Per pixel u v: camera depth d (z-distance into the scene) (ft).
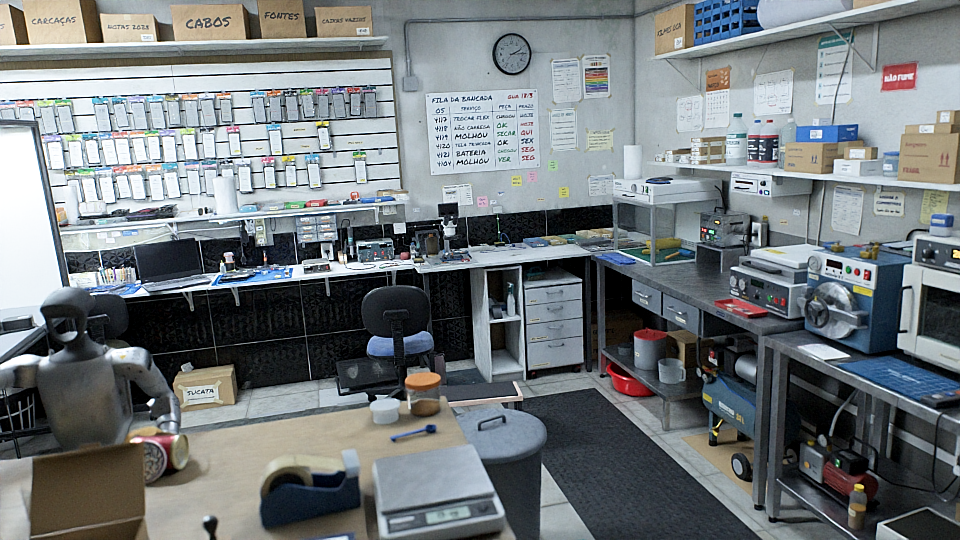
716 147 11.998
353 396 14.130
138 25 12.176
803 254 9.206
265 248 14.318
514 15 14.606
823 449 8.565
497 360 14.970
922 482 8.559
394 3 13.958
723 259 11.580
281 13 12.719
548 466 10.790
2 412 12.336
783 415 8.647
